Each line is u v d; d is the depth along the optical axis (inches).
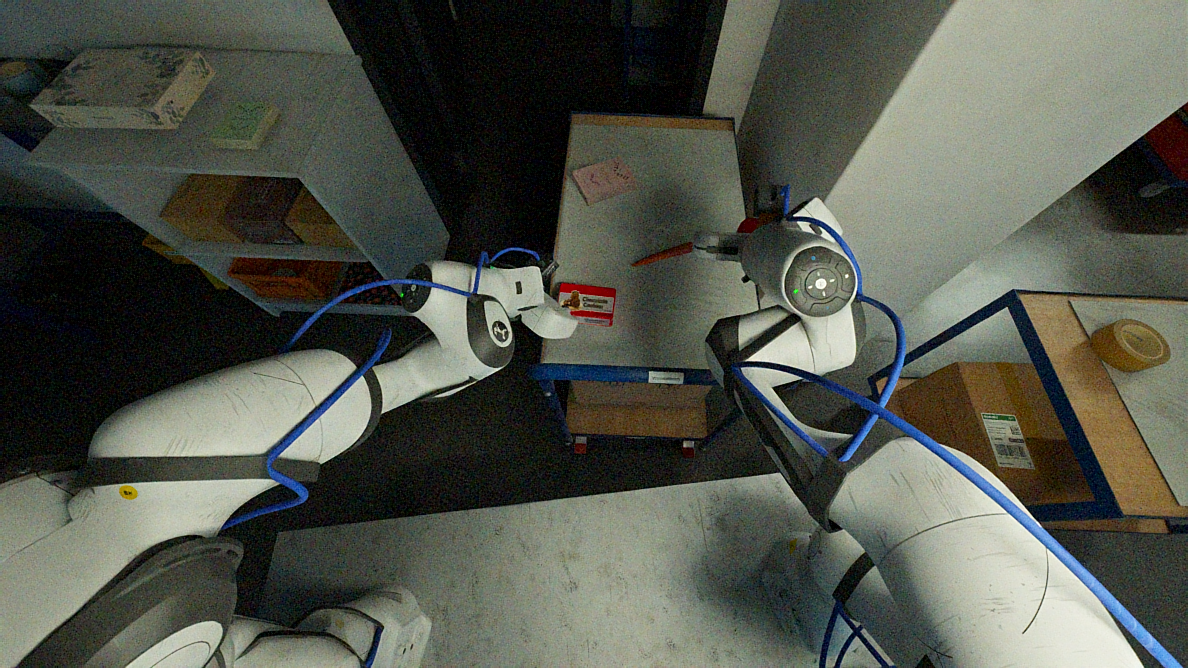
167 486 11.07
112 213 74.09
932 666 15.87
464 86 92.62
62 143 43.73
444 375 23.29
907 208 34.05
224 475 11.65
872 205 33.88
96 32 51.09
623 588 32.76
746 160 55.55
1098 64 23.57
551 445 65.12
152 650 10.02
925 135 27.98
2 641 9.26
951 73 24.28
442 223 79.44
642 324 38.16
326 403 14.13
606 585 32.82
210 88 48.37
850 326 18.25
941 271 41.60
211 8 48.28
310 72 50.18
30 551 10.24
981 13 21.52
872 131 27.94
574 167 47.14
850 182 31.81
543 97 103.93
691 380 27.75
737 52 50.68
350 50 52.00
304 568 32.85
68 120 42.09
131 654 9.70
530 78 107.30
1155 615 56.71
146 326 72.73
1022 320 39.80
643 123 50.94
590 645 31.05
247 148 43.96
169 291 76.04
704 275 40.81
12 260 66.85
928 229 36.20
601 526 34.74
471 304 22.86
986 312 43.56
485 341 22.38
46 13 49.35
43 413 65.47
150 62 44.11
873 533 12.45
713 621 31.92
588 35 116.84
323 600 31.93
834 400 69.61
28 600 9.65
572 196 45.13
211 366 69.68
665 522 34.99
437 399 25.12
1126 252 85.71
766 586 32.74
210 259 61.28
